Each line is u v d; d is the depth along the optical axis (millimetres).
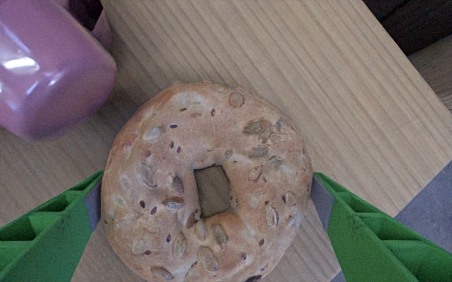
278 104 146
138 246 100
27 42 66
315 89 150
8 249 71
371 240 79
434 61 294
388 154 152
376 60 158
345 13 159
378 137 152
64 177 125
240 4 150
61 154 126
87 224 101
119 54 136
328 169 145
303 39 153
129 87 135
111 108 132
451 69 234
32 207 122
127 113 133
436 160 156
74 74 71
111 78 88
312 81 150
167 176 106
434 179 1033
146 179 102
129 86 135
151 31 140
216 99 110
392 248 76
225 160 120
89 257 123
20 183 122
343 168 146
